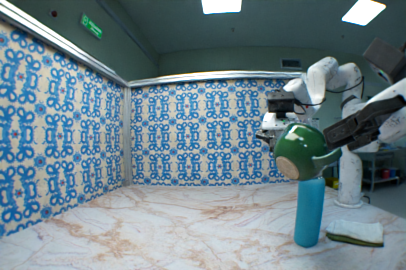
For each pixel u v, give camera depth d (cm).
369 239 24.9
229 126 102.6
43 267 21.8
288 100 35.1
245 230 45.8
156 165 107.0
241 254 34.2
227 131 102.7
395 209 144.5
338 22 201.7
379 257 19.9
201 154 104.0
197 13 224.3
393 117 10.4
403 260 15.6
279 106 37.2
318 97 50.0
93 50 148.2
